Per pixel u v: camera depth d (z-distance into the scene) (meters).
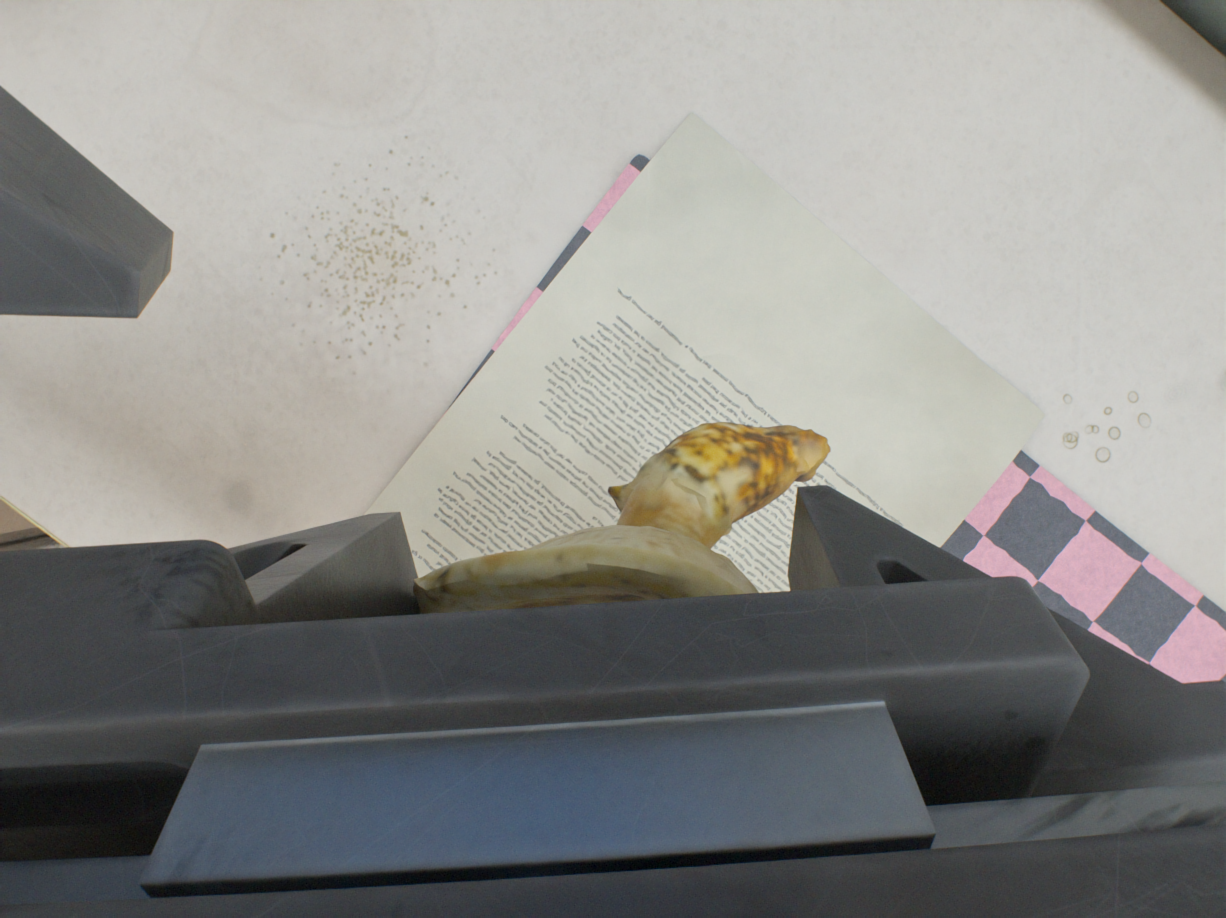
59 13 0.388
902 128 0.398
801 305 0.400
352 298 0.400
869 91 0.397
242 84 0.392
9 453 0.403
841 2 0.393
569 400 0.401
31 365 0.400
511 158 0.396
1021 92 0.398
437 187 0.397
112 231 0.062
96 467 0.405
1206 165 0.402
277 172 0.395
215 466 0.405
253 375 0.402
